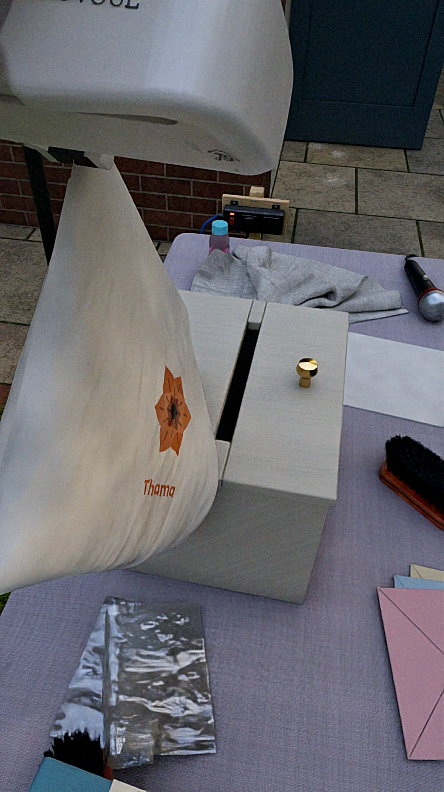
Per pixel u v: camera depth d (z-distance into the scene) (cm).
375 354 90.6
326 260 111.4
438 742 50.8
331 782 48.9
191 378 44.1
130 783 48.5
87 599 60.1
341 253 113.5
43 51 14.9
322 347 60.8
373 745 51.1
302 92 340.7
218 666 55.6
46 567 29.2
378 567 63.8
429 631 58.0
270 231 184.3
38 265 245.5
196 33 14.4
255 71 16.0
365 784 48.9
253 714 52.6
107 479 32.3
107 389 31.0
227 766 49.6
